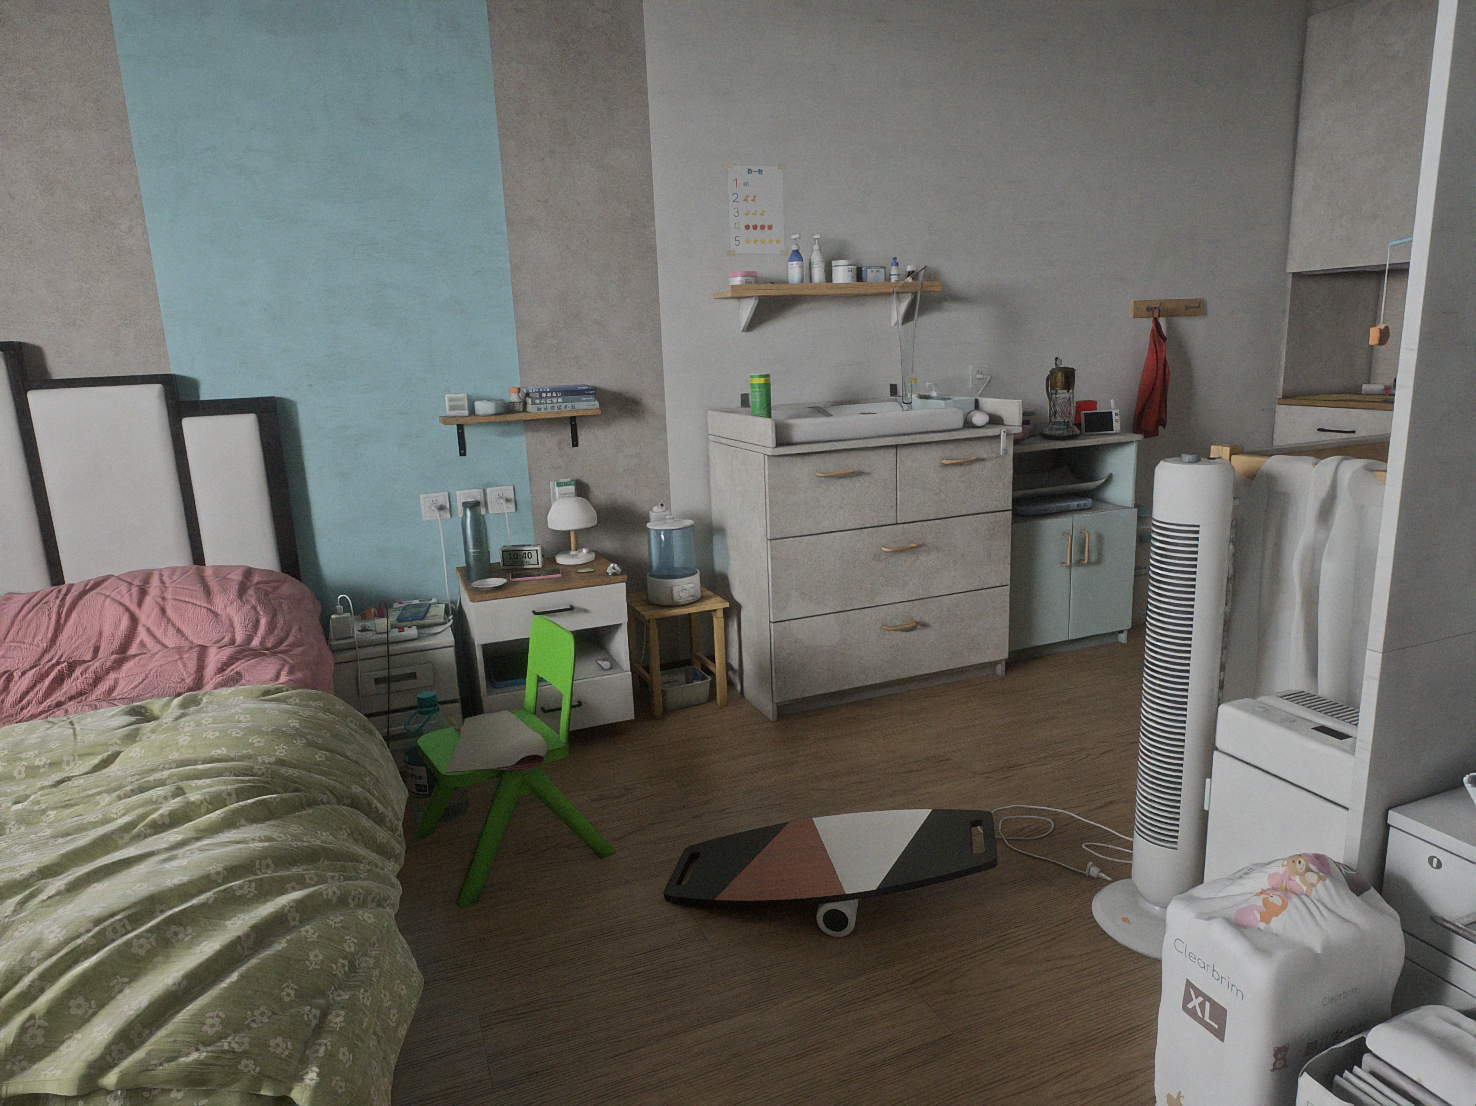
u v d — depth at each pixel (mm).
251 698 1537
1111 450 3515
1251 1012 982
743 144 3101
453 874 2186
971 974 1773
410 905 2070
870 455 2906
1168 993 1093
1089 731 2812
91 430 2514
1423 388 994
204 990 930
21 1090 832
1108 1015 1653
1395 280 4216
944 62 3312
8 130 2391
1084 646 3541
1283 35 3848
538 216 2906
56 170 2442
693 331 3158
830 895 1881
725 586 3238
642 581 3260
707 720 3012
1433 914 1032
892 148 3301
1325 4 3795
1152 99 3668
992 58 3379
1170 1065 1099
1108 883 2043
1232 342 4059
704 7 2972
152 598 2240
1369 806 1097
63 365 2527
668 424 3187
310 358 2745
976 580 3148
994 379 3641
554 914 2015
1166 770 1782
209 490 2649
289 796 1217
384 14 2650
